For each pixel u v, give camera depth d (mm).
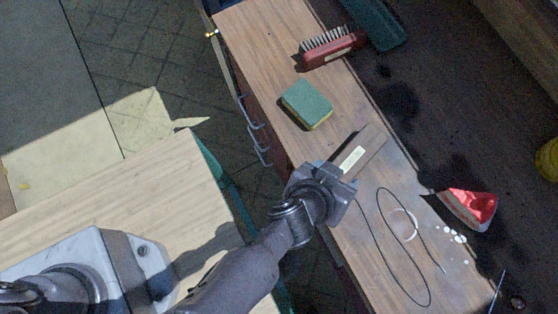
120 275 552
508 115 672
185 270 693
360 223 630
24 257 714
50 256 538
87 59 1626
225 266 292
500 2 679
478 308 585
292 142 677
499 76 694
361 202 640
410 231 623
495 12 700
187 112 1532
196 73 1581
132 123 1530
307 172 490
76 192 745
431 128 672
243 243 701
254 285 280
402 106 686
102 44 1644
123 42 1642
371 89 698
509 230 616
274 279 302
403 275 604
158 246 671
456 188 639
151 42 1635
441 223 624
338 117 686
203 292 256
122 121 1535
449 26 728
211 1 820
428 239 618
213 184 736
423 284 599
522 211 623
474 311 584
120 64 1611
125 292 542
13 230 730
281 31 743
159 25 1658
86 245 540
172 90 1564
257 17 755
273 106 699
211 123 1513
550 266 597
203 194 732
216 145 1486
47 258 537
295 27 744
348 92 699
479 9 733
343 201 459
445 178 645
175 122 1522
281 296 1188
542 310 580
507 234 614
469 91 688
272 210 405
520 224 618
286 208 392
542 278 593
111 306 515
